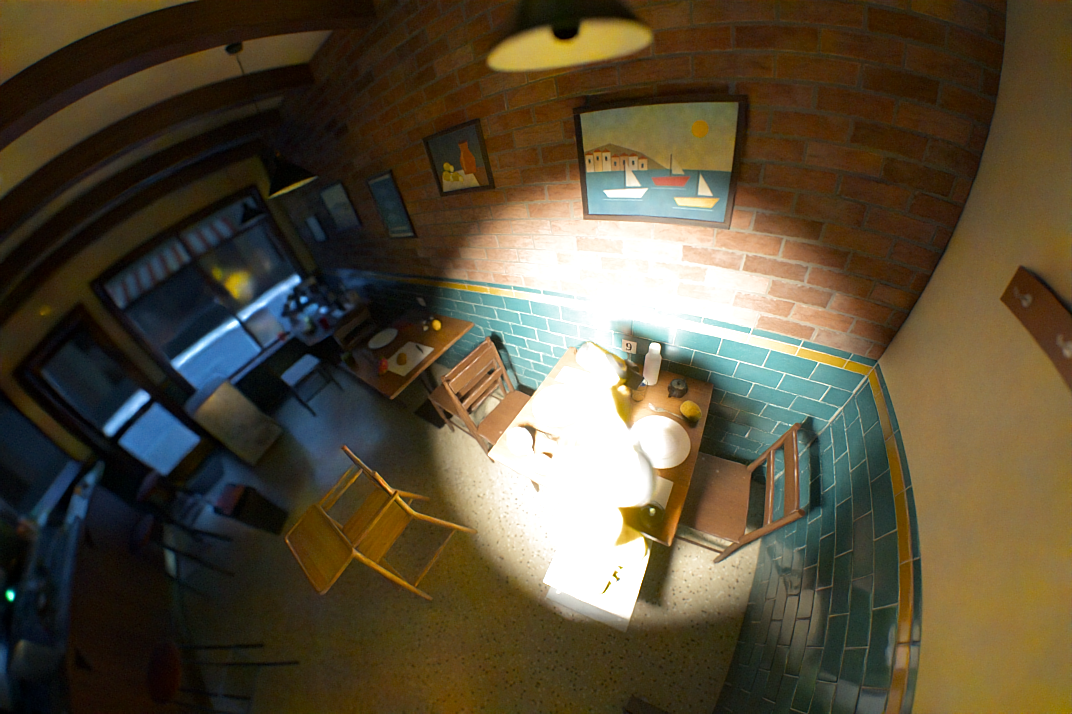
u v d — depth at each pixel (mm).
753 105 547
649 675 972
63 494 951
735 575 1203
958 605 191
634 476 493
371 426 2461
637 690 934
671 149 740
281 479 2142
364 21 756
